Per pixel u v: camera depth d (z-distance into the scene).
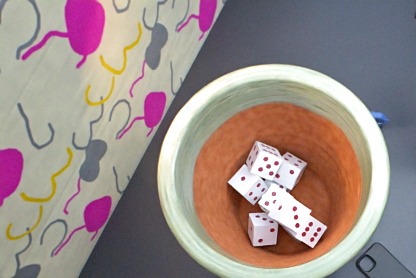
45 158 0.650
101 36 0.653
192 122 0.631
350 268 0.881
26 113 0.581
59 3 0.557
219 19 0.969
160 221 0.897
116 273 0.880
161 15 0.772
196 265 0.882
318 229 0.762
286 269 0.594
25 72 0.552
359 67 0.950
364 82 0.944
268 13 0.971
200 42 0.947
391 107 0.935
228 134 0.731
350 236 0.600
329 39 0.961
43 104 0.602
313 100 0.671
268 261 0.725
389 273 0.867
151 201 0.903
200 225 0.658
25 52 0.540
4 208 0.616
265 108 0.714
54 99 0.618
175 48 0.862
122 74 0.739
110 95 0.732
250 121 0.735
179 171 0.632
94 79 0.678
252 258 0.719
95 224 0.858
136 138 0.867
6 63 0.521
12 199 0.623
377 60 0.953
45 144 0.638
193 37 0.910
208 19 0.937
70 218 0.772
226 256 0.614
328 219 0.869
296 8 0.973
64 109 0.645
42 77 0.581
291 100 0.690
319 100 0.663
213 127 0.686
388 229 0.893
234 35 0.962
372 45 0.958
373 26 0.965
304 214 0.737
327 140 0.751
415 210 0.899
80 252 0.850
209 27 0.957
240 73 0.638
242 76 0.637
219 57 0.954
